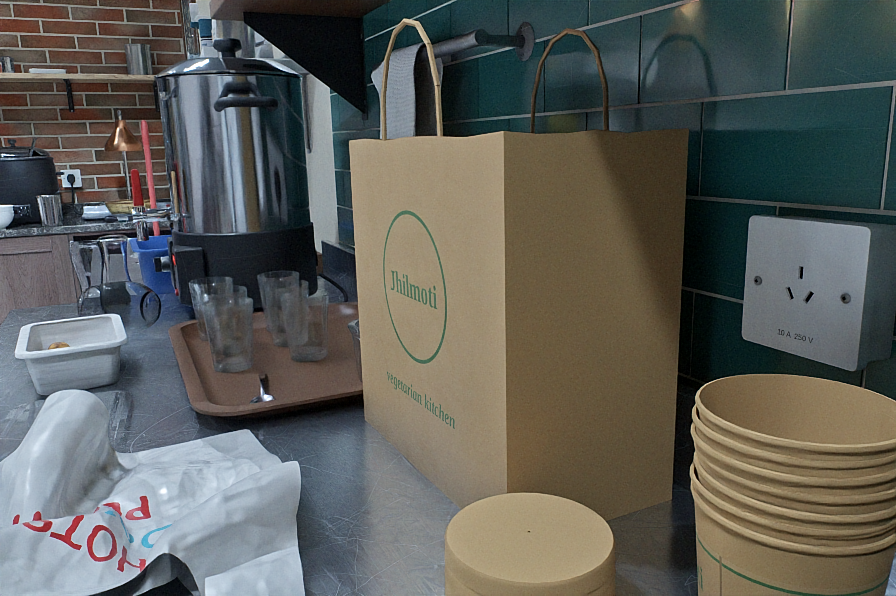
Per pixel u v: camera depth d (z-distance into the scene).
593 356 0.493
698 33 0.538
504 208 0.431
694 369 0.584
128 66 3.557
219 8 1.111
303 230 1.222
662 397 0.525
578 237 0.468
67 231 3.131
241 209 1.142
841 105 0.440
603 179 0.469
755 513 0.319
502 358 0.456
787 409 0.388
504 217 0.432
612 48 0.631
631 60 0.610
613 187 0.473
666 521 0.518
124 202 3.403
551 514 0.439
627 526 0.512
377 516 0.535
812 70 0.456
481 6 0.835
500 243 0.440
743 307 0.487
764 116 0.493
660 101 0.584
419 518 0.531
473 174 0.458
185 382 0.788
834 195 0.452
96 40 3.590
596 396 0.499
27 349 0.856
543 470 0.485
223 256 1.151
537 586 0.371
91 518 0.463
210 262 1.155
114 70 3.648
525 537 0.414
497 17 0.804
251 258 1.159
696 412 0.365
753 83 0.498
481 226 0.457
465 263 0.482
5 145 3.507
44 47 3.500
